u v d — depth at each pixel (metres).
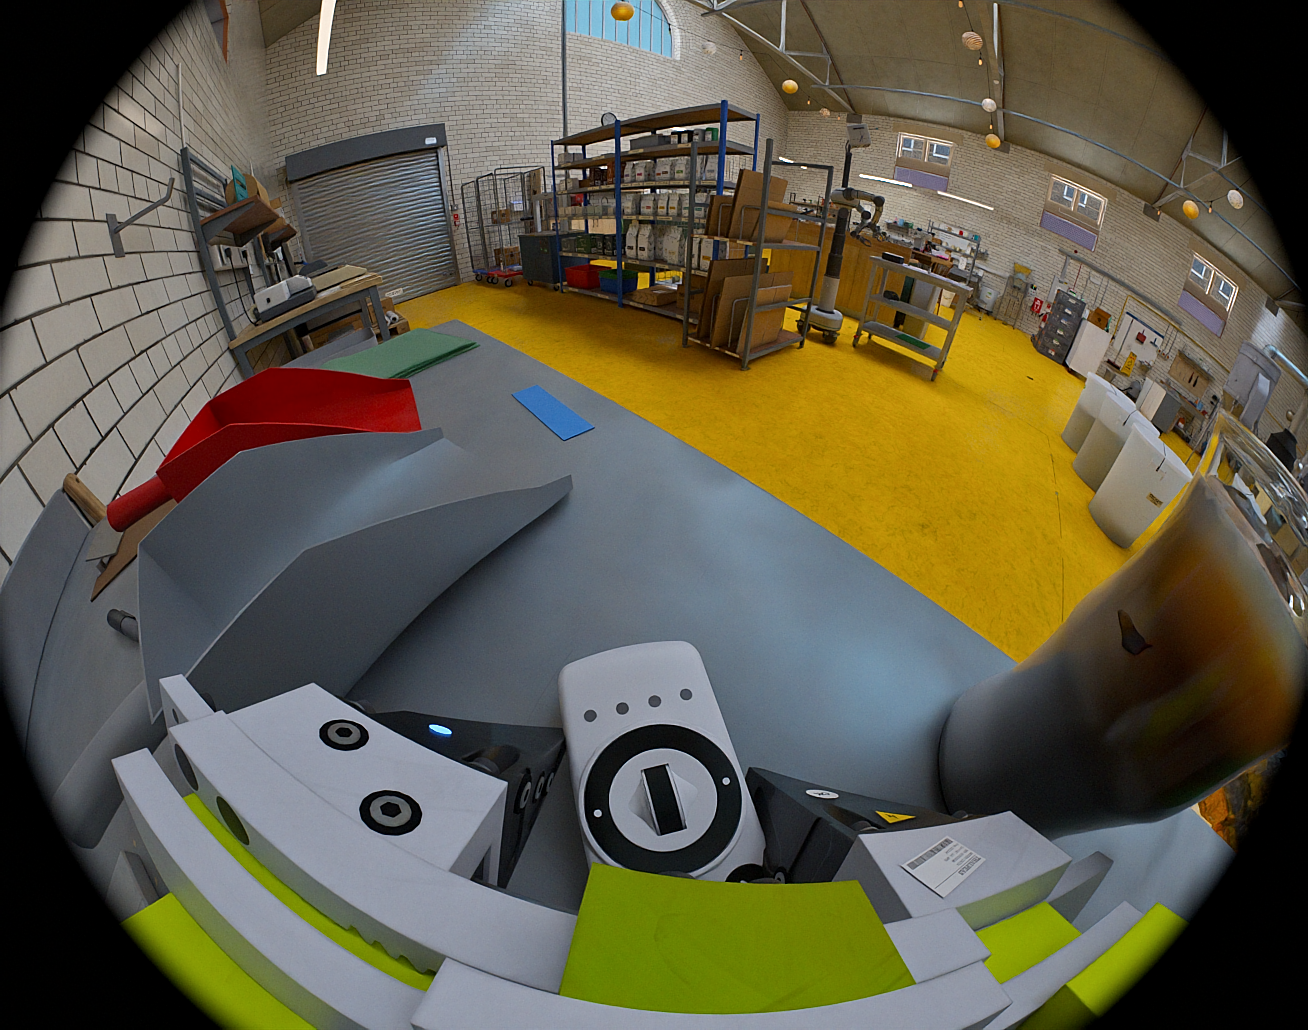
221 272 0.809
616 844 0.070
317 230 3.278
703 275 2.709
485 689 0.123
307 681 0.078
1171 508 1.534
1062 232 4.410
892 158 6.503
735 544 0.178
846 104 5.917
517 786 0.051
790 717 0.118
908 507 1.499
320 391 0.240
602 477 0.213
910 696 0.118
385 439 0.191
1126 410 1.269
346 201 3.341
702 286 3.005
